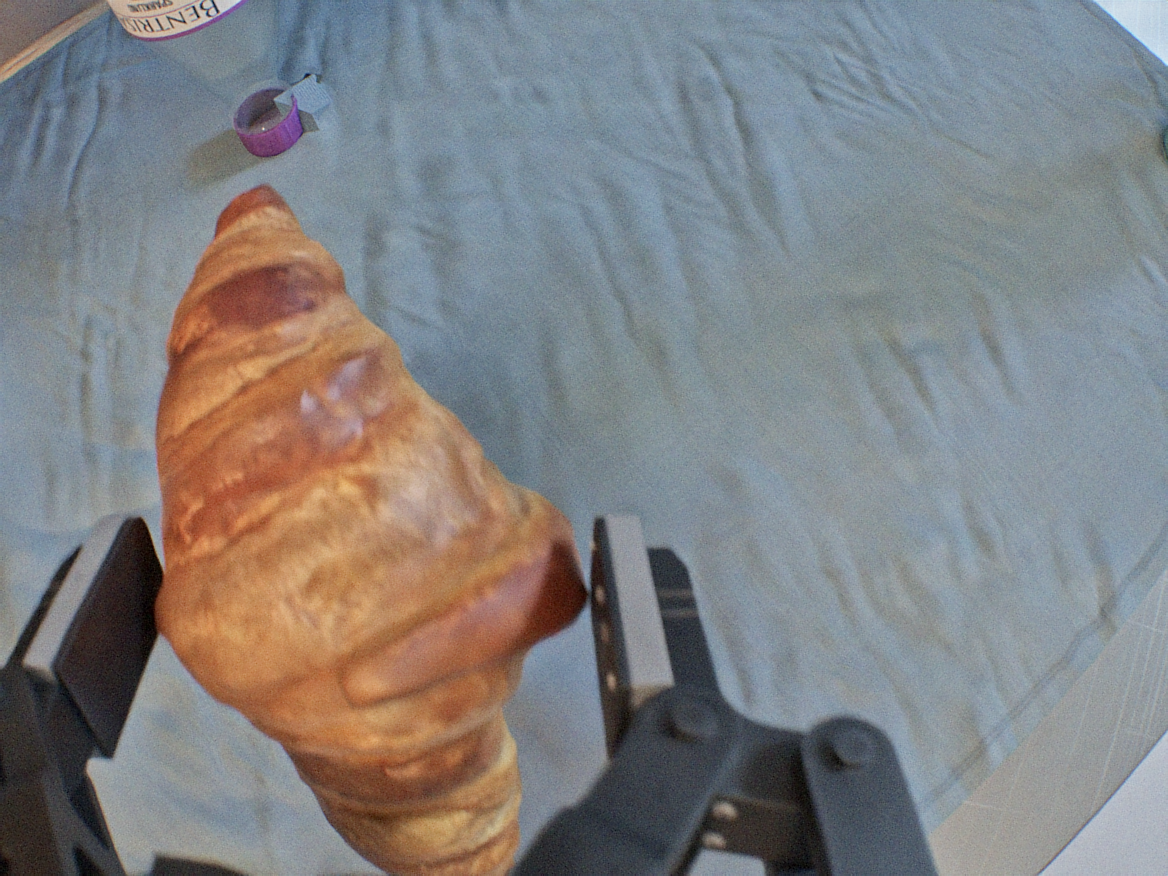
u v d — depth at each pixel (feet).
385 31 1.143
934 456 0.906
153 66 1.154
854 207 1.017
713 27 1.127
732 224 1.009
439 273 0.995
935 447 0.910
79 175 1.084
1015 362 0.942
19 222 1.062
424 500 0.393
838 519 0.886
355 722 0.375
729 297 0.976
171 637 0.374
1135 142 1.066
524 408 0.936
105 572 0.348
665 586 0.382
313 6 1.175
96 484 0.917
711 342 0.957
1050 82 1.103
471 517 0.409
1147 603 0.840
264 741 0.818
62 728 0.295
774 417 0.926
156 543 0.892
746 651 0.843
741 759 0.297
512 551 0.398
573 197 1.027
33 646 0.300
